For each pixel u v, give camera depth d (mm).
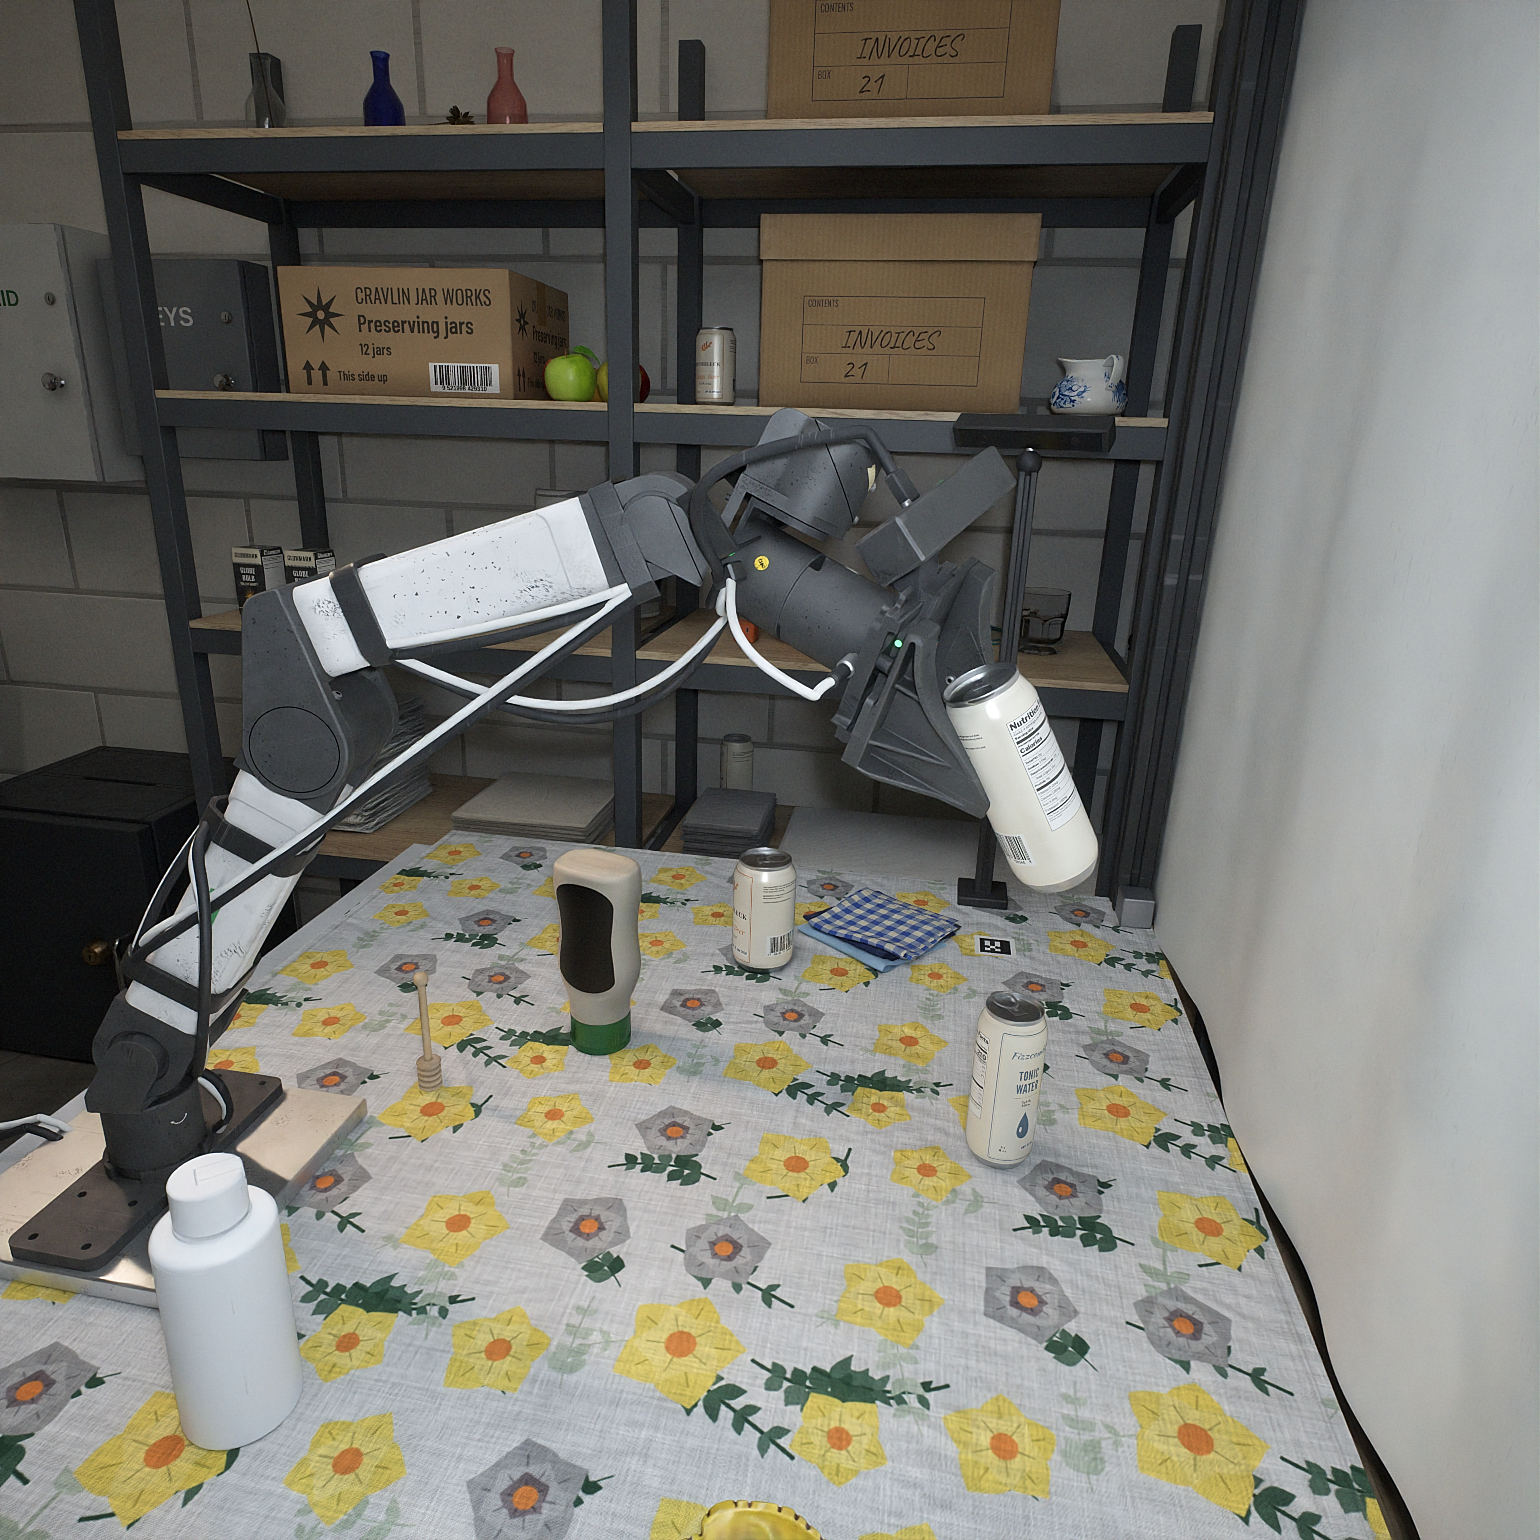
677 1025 980
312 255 1954
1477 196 582
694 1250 713
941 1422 594
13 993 2078
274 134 1472
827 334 1482
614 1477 557
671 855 1368
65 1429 574
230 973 682
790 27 1373
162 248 2000
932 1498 552
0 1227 692
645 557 575
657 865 1336
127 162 1522
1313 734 756
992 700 551
